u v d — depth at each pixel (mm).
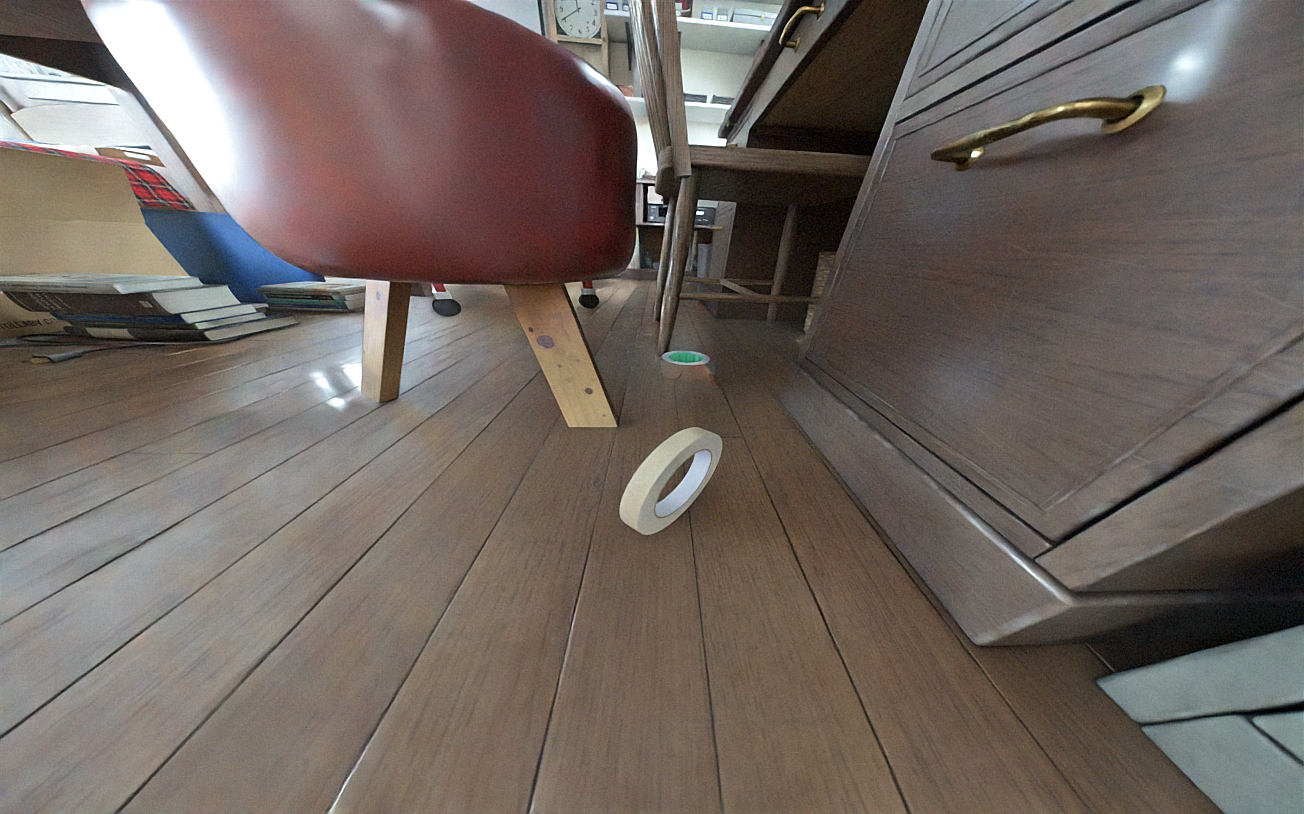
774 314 1043
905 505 261
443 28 186
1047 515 173
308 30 172
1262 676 137
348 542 250
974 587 203
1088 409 158
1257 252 115
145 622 193
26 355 546
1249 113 118
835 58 510
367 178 214
